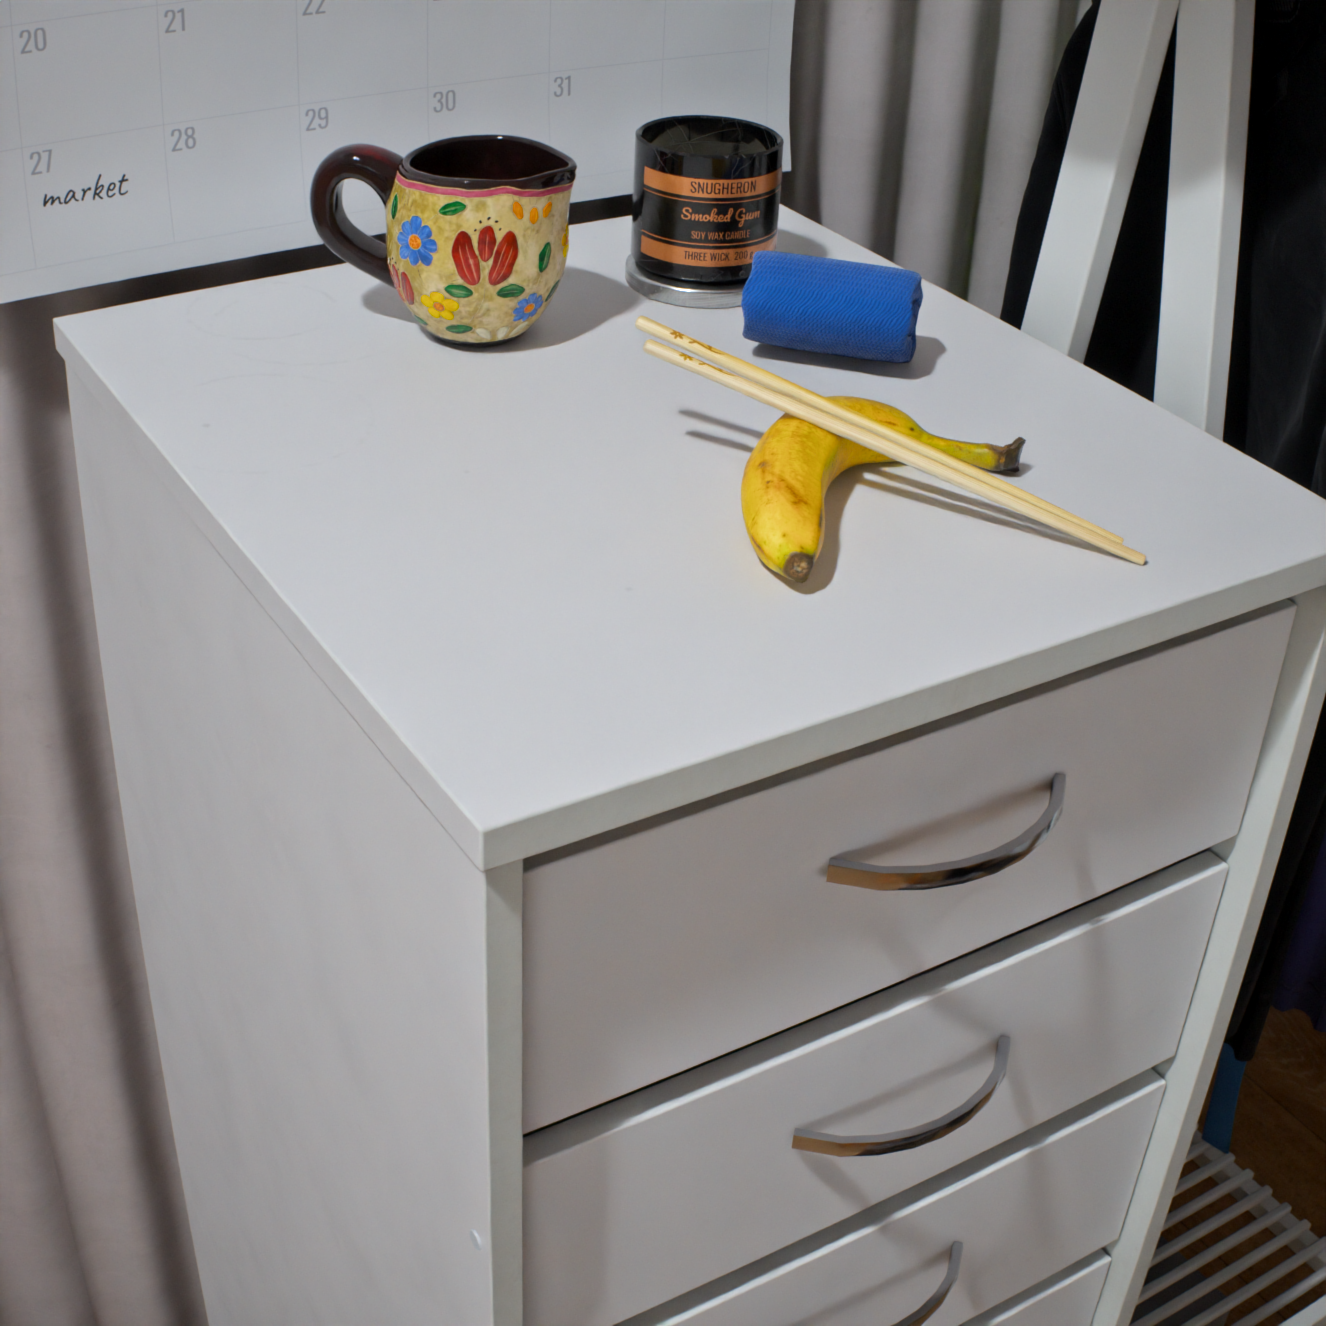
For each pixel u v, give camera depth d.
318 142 1.047
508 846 0.639
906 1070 0.887
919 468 0.818
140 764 1.086
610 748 0.672
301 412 0.899
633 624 0.745
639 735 0.680
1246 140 0.942
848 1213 0.926
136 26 0.957
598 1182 0.801
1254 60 0.949
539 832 0.644
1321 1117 2.065
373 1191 0.888
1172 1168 1.071
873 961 0.827
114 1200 1.385
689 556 0.794
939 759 0.781
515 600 0.757
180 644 0.931
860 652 0.735
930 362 0.983
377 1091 0.834
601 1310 0.853
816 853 0.768
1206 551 0.820
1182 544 0.824
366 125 1.059
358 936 0.794
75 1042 1.294
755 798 0.731
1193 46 0.933
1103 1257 1.132
